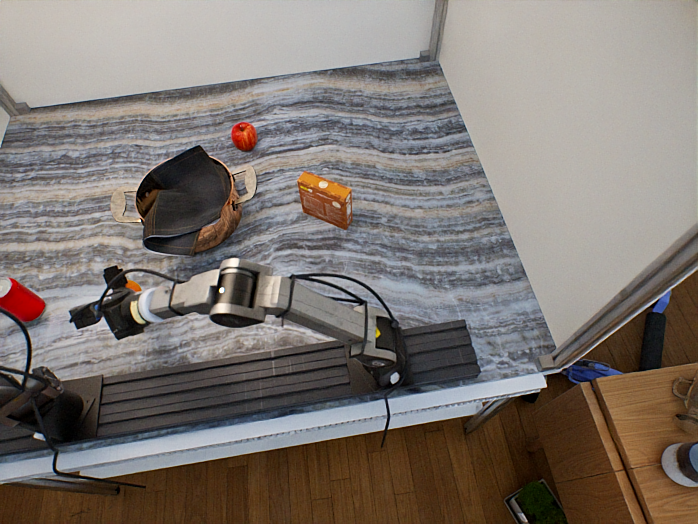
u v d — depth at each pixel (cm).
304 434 151.5
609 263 75.7
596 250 78.8
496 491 161.4
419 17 137.7
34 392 74.9
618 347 186.8
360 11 133.1
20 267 112.9
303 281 108.6
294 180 124.7
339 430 151.8
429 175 124.2
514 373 95.9
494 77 108.8
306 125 135.4
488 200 119.3
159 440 91.4
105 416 89.9
